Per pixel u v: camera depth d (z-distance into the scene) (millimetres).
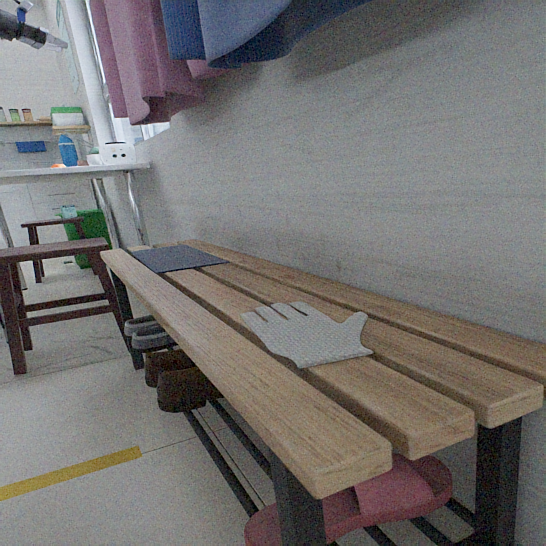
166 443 966
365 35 560
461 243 509
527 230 434
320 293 680
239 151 989
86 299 1623
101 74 2807
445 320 519
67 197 3785
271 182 890
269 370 424
